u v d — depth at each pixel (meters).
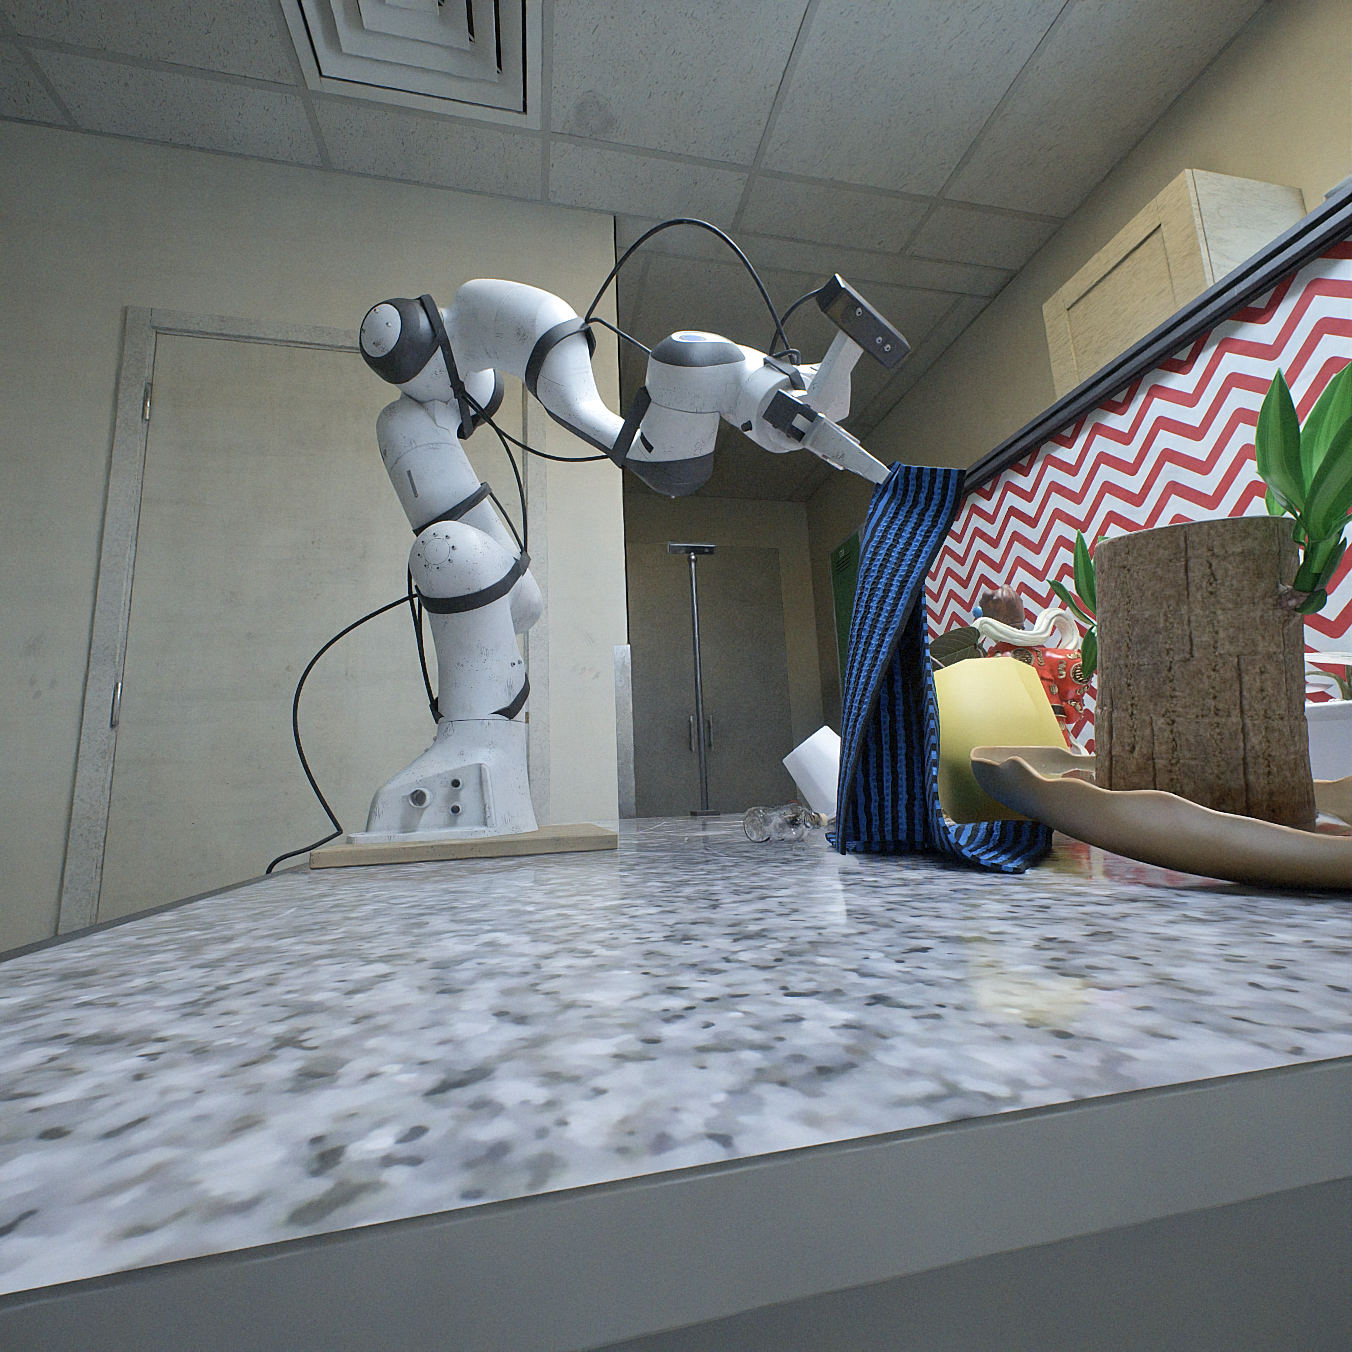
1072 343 1.773
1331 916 0.264
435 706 0.856
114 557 1.604
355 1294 0.094
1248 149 1.651
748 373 0.764
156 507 1.654
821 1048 0.152
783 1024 0.168
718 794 3.074
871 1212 0.112
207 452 1.703
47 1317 0.087
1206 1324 0.132
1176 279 1.485
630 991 0.202
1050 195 2.098
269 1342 0.091
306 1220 0.098
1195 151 1.780
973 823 0.637
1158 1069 0.135
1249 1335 0.133
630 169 1.944
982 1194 0.117
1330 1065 0.138
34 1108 0.141
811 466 3.786
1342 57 1.467
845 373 0.711
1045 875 0.401
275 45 1.598
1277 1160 0.130
